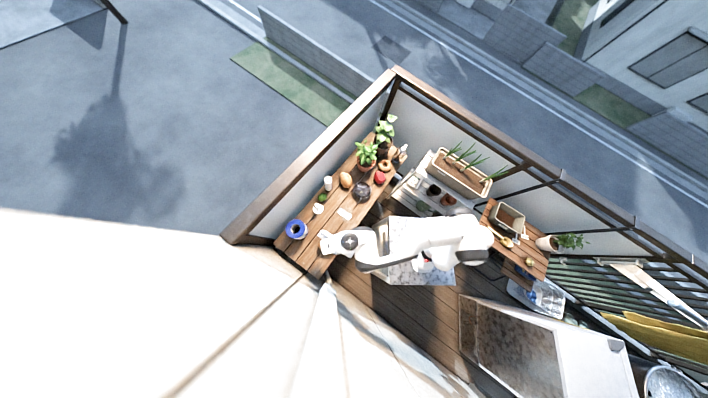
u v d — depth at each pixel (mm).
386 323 1560
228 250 621
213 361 254
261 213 724
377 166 1329
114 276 258
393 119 1132
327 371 291
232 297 402
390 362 736
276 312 474
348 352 554
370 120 1360
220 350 277
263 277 621
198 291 346
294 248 1072
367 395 421
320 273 1048
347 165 1298
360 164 1209
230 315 347
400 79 1107
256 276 589
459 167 1239
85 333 183
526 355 1135
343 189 1235
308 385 241
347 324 793
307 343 397
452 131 1204
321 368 287
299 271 1066
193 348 243
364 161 1163
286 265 982
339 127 905
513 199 1339
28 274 194
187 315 283
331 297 754
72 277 220
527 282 1556
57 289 199
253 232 841
